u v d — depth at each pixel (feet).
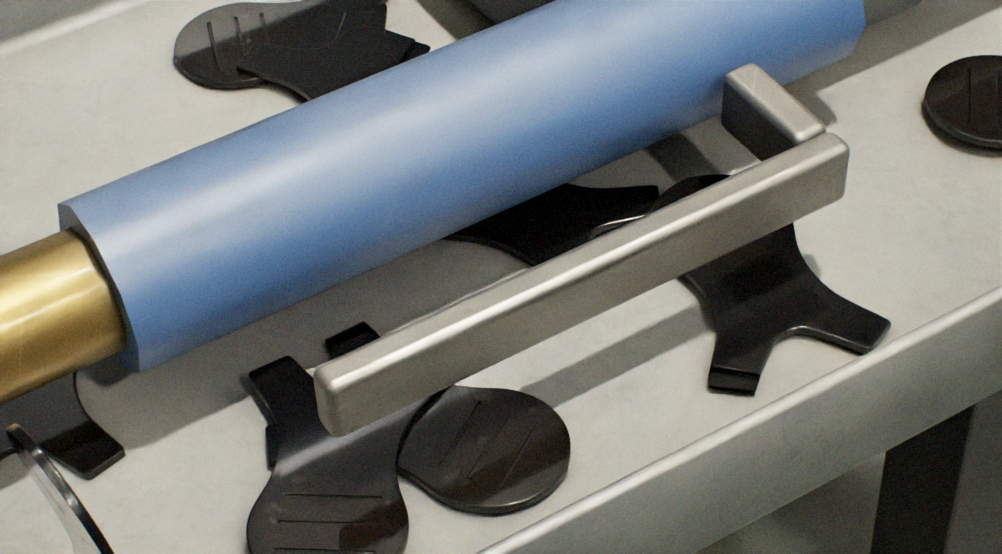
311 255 1.188
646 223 1.179
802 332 1.253
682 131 1.396
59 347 1.146
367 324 1.271
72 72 1.463
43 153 1.403
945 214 1.330
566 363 1.250
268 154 1.185
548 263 1.158
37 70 1.466
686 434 1.207
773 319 1.255
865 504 4.374
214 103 1.434
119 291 1.135
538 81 1.238
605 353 1.255
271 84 1.446
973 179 1.352
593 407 1.224
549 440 1.196
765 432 1.107
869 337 1.244
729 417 1.215
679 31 1.274
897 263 1.300
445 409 1.215
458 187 1.223
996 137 1.358
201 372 1.255
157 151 1.400
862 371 1.123
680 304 1.281
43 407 1.231
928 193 1.344
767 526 4.342
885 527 3.296
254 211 1.168
